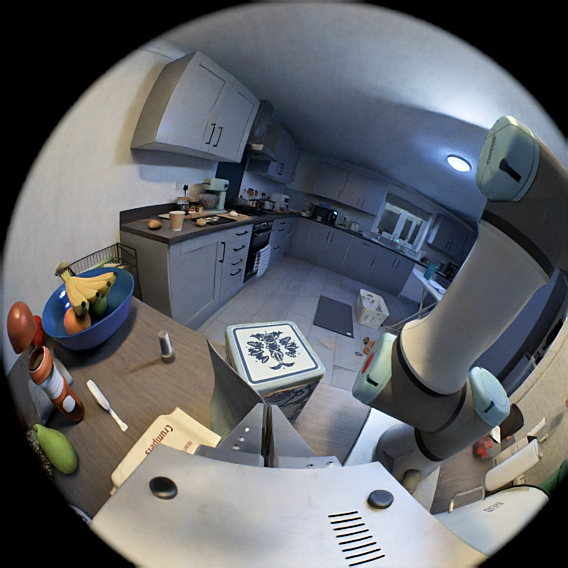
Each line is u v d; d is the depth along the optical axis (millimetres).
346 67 512
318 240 3606
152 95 330
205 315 1608
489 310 88
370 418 311
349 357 1839
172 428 166
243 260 1893
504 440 269
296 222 3518
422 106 656
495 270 79
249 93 861
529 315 1278
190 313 1271
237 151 1293
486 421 121
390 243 3855
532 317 1218
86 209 463
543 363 276
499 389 145
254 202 2278
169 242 789
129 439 146
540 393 244
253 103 1000
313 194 3658
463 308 106
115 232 781
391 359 172
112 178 546
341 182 3193
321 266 3903
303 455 61
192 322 1318
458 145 883
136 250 856
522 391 338
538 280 55
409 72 358
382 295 3668
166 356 278
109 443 118
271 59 486
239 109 936
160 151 790
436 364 129
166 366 281
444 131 817
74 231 434
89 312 235
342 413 321
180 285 1041
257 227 1840
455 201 2354
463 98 324
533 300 1234
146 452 123
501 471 138
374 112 1046
